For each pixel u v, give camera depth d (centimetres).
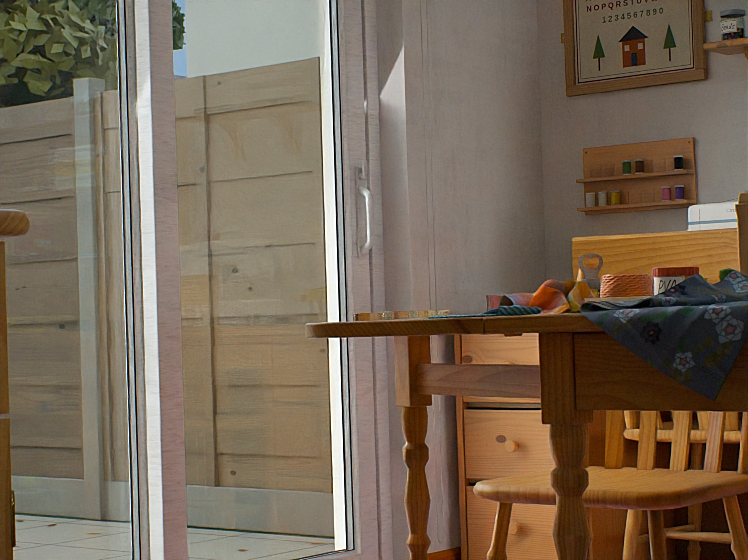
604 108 491.7
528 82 501.1
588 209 488.5
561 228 501.2
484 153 481.4
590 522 319.5
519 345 445.5
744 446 300.3
